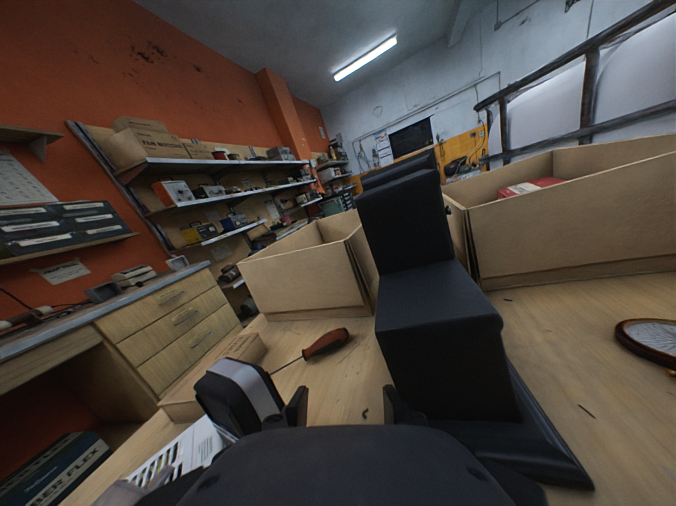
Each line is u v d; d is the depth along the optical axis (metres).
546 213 0.291
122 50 2.032
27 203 1.421
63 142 1.592
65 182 1.549
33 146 1.464
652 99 0.688
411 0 3.354
